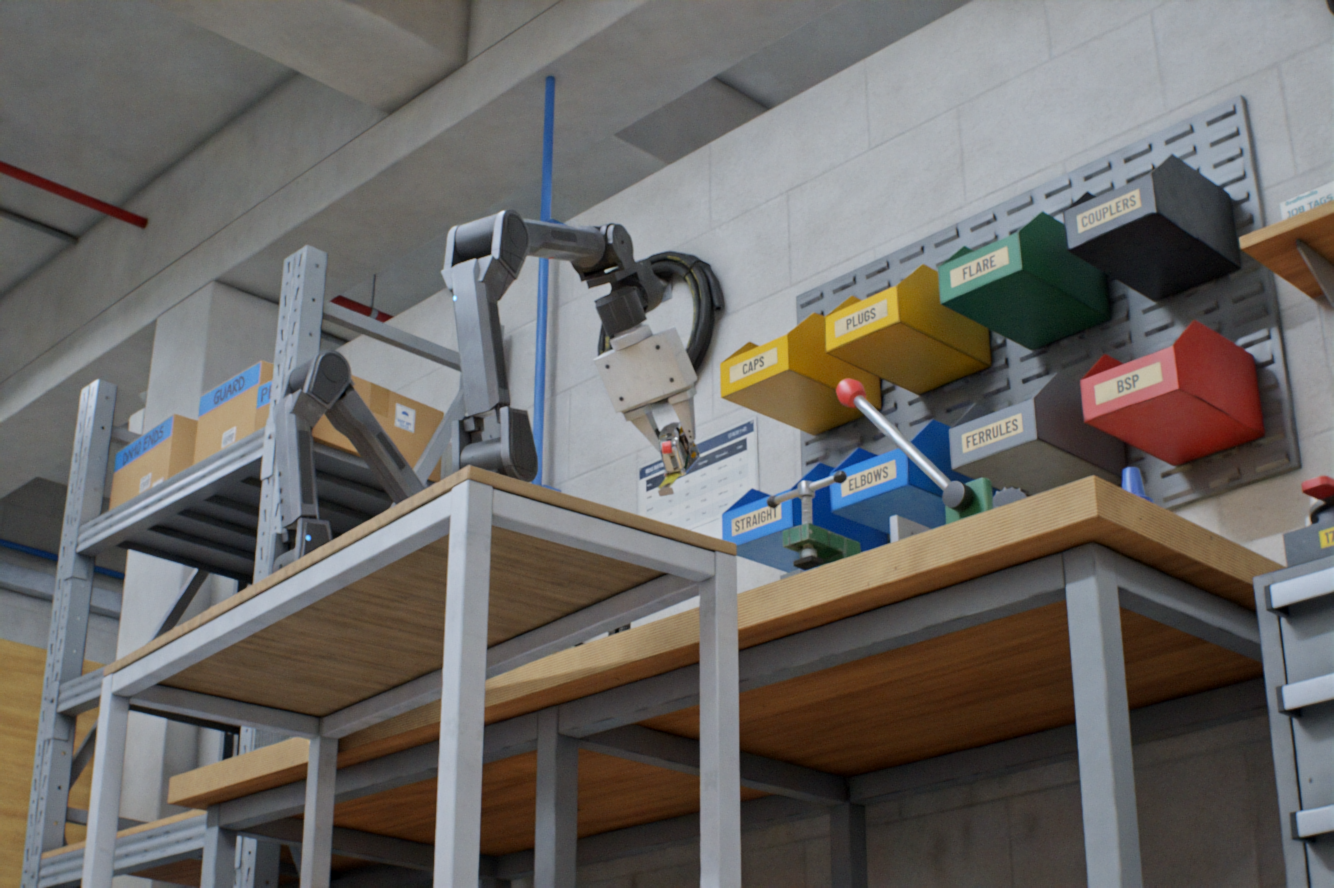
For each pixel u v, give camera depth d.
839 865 2.825
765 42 4.009
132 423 5.065
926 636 2.108
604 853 3.210
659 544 2.055
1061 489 1.934
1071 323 2.866
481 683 1.846
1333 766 1.771
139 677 2.467
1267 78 2.789
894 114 3.366
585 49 4.032
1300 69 2.748
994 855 2.747
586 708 2.454
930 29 3.361
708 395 3.512
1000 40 3.225
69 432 5.858
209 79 4.982
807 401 3.120
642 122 4.717
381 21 4.183
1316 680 1.775
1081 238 2.644
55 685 3.949
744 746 2.705
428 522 1.961
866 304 2.920
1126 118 2.970
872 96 3.422
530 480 2.219
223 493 3.907
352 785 2.788
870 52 4.886
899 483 2.763
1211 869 2.482
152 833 3.479
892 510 2.841
